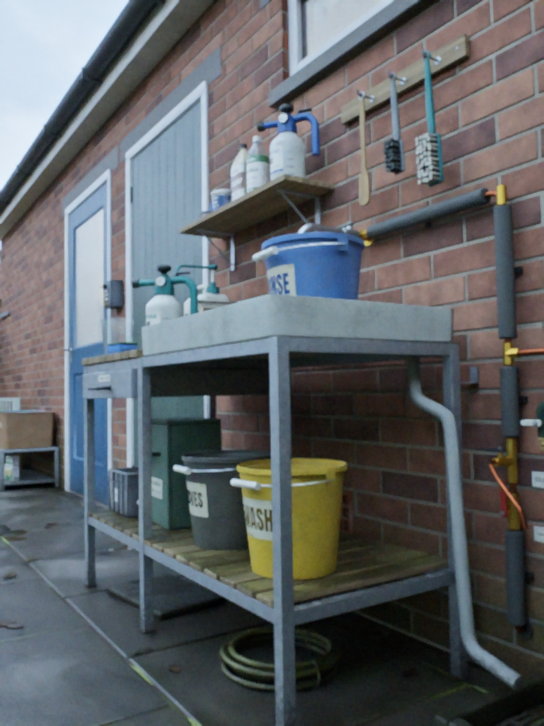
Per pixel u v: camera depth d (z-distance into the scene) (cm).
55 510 383.8
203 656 166.3
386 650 167.9
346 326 136.8
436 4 172.1
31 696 144.6
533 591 144.8
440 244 169.9
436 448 170.6
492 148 156.0
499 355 153.8
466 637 139.2
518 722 130.4
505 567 151.3
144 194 348.5
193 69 298.8
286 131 210.1
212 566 155.0
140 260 352.0
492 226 155.9
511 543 144.1
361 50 197.4
